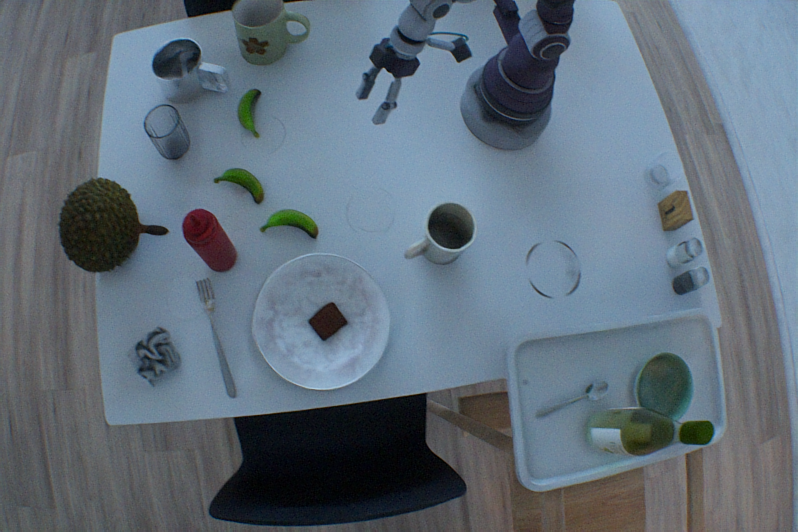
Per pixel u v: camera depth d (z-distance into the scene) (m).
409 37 0.623
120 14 1.851
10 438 1.411
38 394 1.466
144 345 0.823
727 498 1.590
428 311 0.903
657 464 1.607
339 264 0.890
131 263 0.873
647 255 0.970
